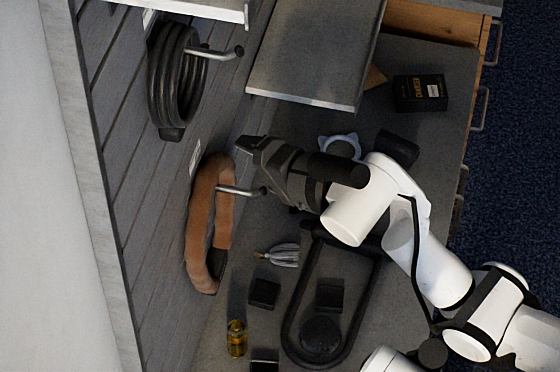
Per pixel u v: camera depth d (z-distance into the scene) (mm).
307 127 2288
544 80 3475
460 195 2301
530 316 1520
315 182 1493
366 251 2067
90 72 1114
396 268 2071
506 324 1526
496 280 1529
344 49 1983
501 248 3068
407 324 1995
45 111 1103
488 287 1523
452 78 2379
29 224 1118
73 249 1275
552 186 3207
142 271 1475
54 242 1205
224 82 1758
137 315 1492
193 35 1355
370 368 1210
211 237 1895
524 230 3107
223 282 2049
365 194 1442
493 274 1530
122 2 1060
